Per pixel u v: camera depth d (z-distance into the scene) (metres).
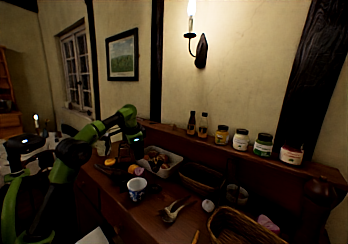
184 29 0.853
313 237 0.444
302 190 0.581
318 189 0.414
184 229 0.529
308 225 0.446
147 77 1.114
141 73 1.151
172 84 0.969
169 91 0.994
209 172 0.797
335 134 0.536
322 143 0.558
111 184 0.748
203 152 0.840
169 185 0.758
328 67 0.516
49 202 0.330
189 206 0.629
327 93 0.525
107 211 0.735
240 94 0.709
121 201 0.642
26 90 2.730
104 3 1.334
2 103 2.289
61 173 0.333
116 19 1.256
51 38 2.459
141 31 1.083
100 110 1.707
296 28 0.558
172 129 0.877
